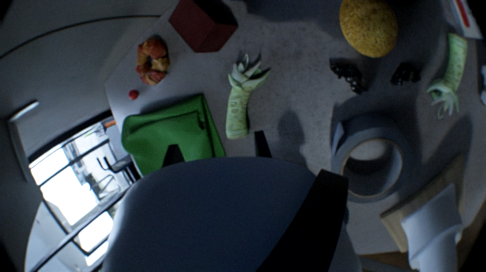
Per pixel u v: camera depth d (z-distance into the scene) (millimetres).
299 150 240
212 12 174
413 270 879
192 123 281
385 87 145
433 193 123
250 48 211
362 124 154
